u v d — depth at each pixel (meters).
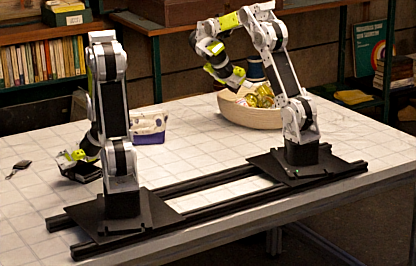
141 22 3.365
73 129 2.518
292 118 2.070
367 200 3.744
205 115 2.625
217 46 2.285
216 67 2.364
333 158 2.180
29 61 3.247
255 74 4.004
